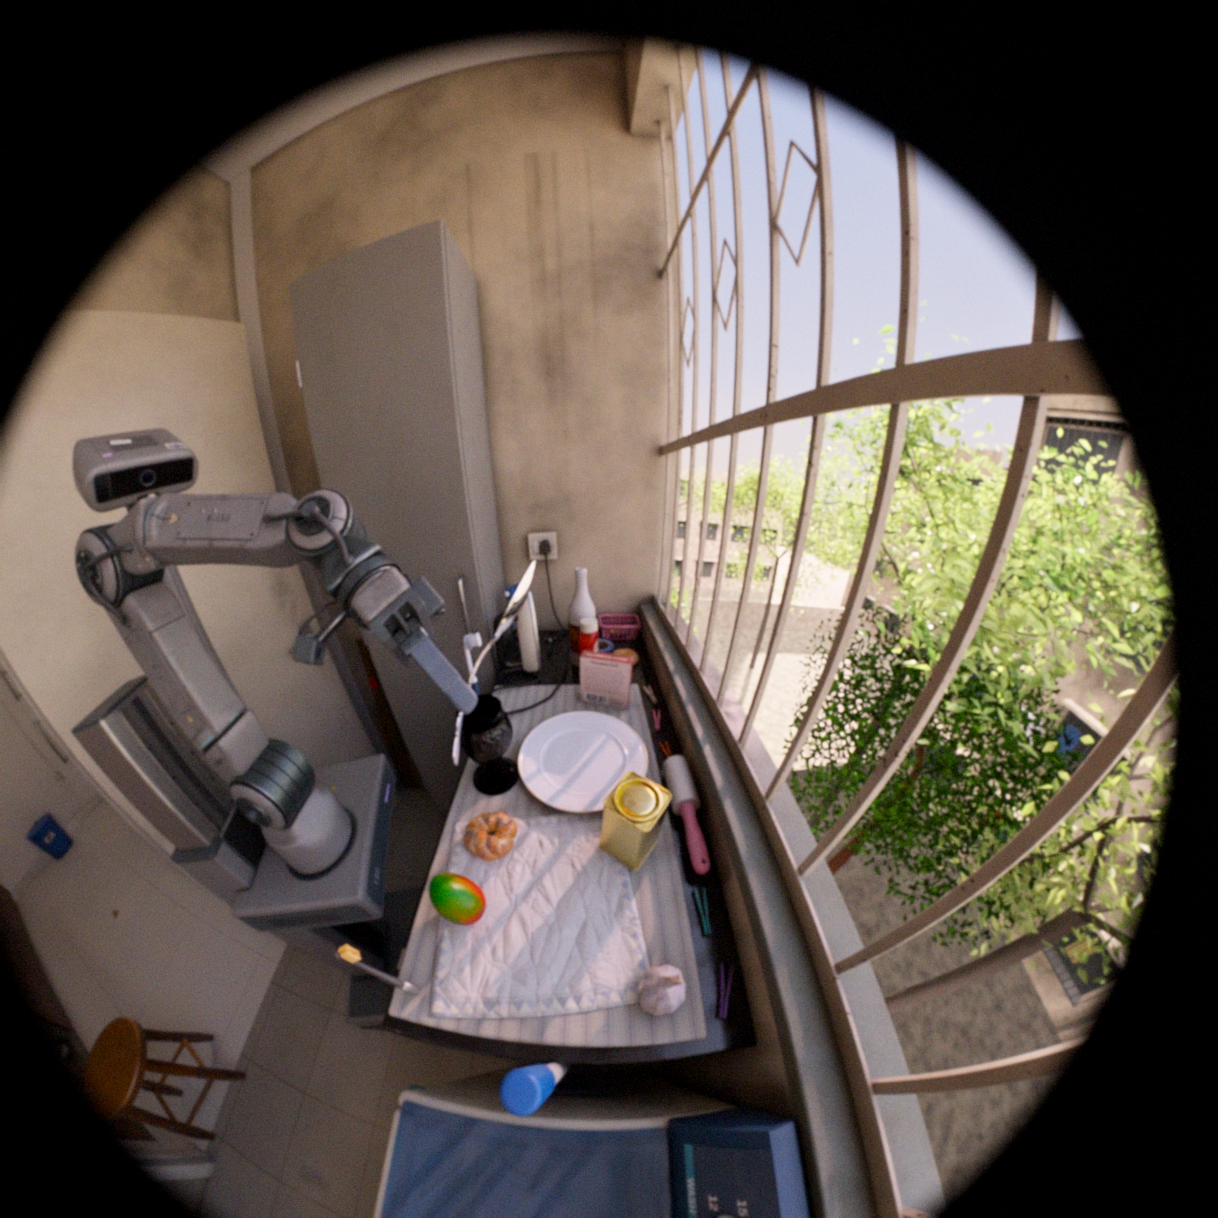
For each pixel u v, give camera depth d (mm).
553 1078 159
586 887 432
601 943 364
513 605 259
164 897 898
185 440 424
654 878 436
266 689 826
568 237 492
